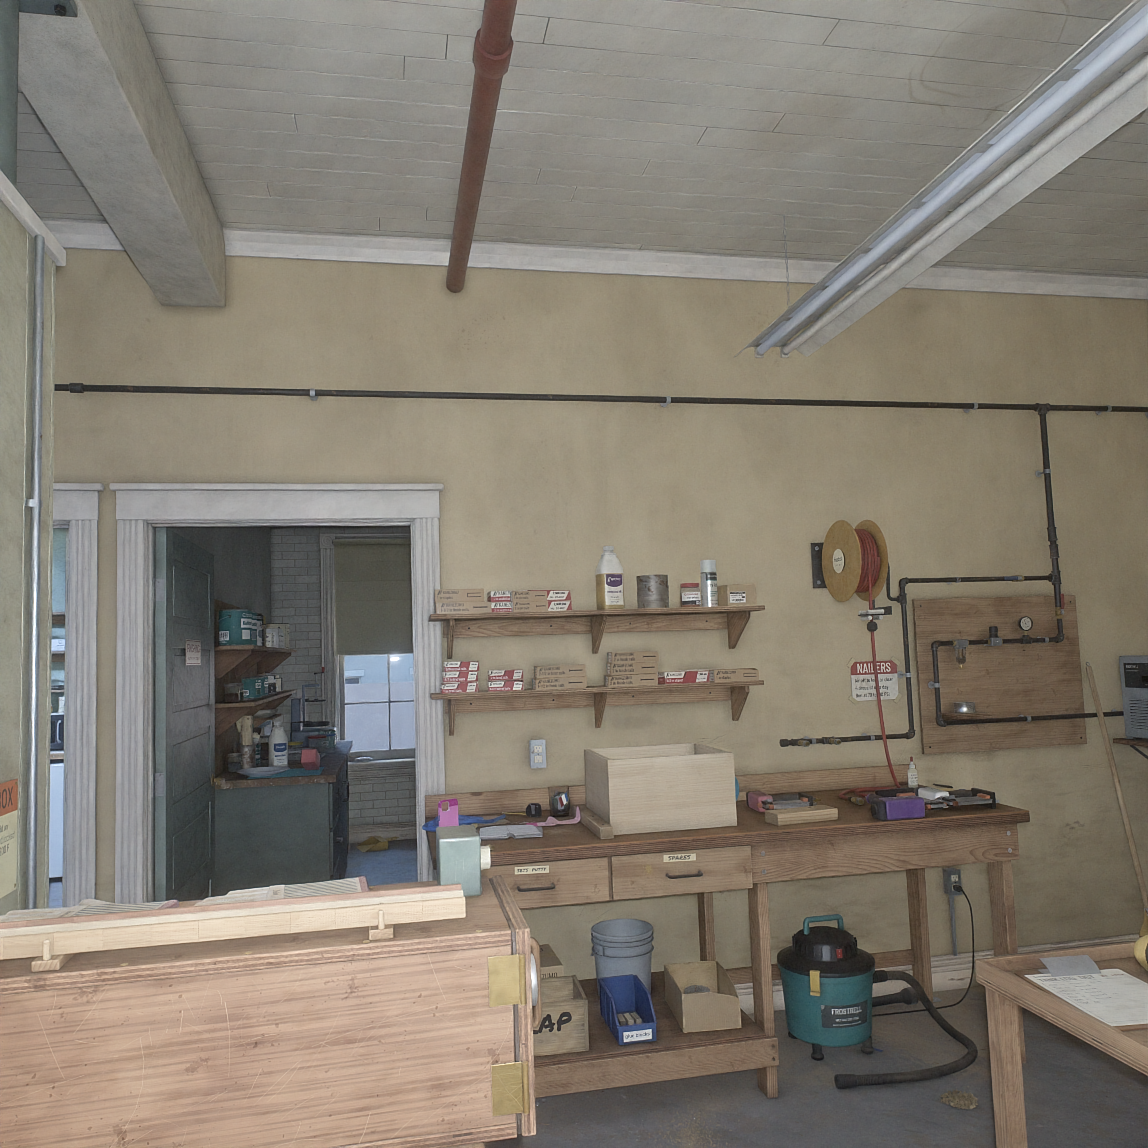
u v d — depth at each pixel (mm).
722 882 3056
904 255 2908
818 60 2710
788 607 4001
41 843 1836
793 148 3184
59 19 1999
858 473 4123
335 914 1153
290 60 2626
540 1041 2955
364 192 3379
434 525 3714
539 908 3680
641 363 3967
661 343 3993
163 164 2656
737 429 4028
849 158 3263
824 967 3351
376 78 2721
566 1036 2969
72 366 3516
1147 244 4075
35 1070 1046
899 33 2604
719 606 3656
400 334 3774
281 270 3702
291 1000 1105
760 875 3105
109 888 3383
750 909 3183
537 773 3726
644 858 3012
